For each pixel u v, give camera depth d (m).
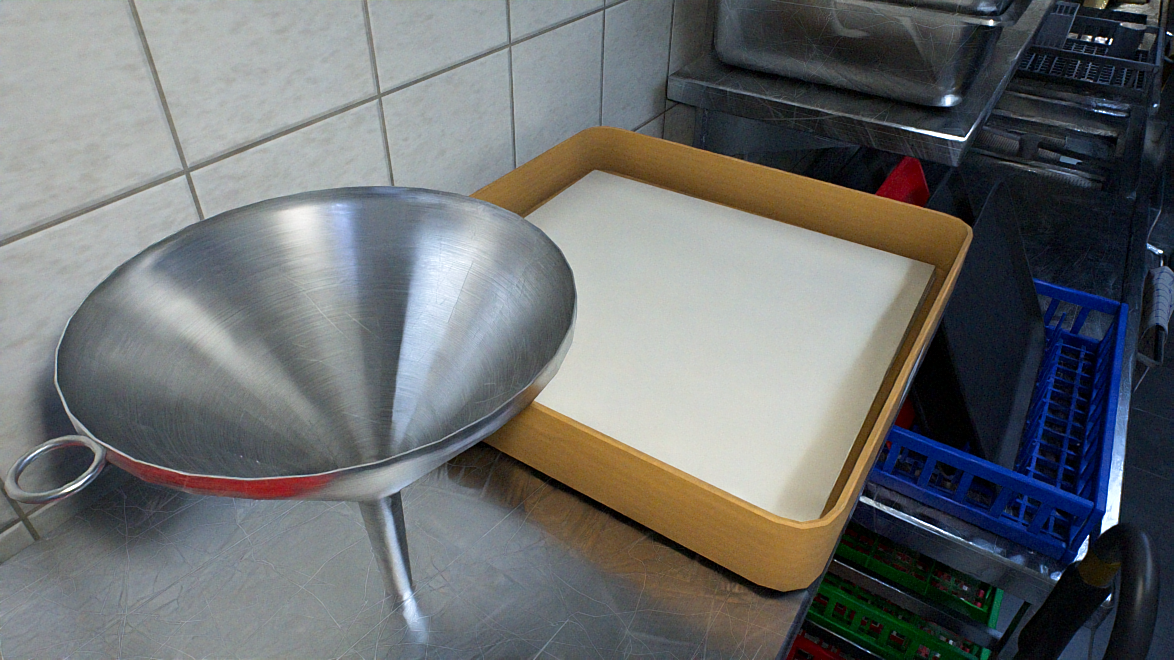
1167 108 4.643
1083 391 1.159
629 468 0.393
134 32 0.377
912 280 0.596
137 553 0.396
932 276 0.607
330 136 0.502
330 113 0.496
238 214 0.330
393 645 0.357
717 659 0.354
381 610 0.372
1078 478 0.992
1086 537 0.878
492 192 0.634
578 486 0.428
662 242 0.638
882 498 0.974
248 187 0.463
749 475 0.428
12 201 0.357
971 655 1.121
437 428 0.332
